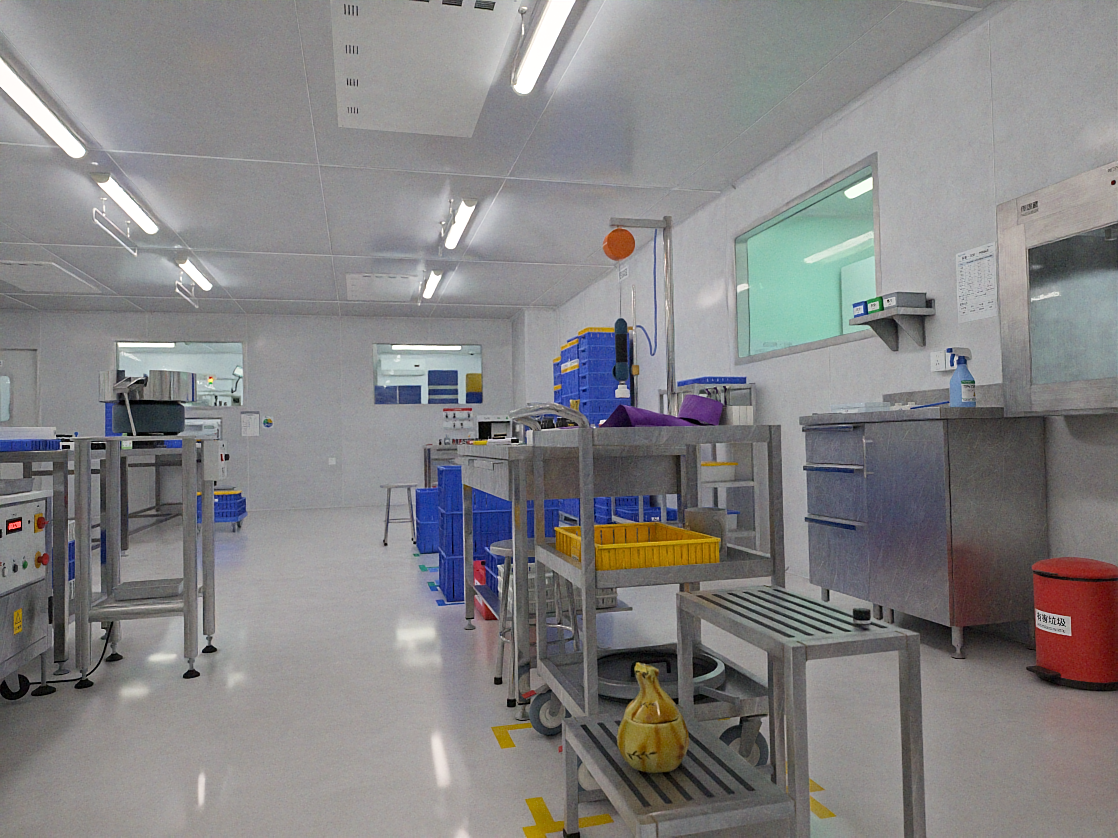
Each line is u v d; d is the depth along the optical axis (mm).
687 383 4996
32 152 4327
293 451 9876
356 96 3677
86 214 5489
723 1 2974
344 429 10047
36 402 9199
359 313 9899
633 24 3125
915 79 3489
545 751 2006
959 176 3243
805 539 4406
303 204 5369
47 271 7125
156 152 4366
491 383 10568
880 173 3731
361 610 3753
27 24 3028
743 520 5115
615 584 1705
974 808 1654
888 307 3407
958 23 3172
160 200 5213
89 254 6611
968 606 2734
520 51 3322
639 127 4166
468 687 2542
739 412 1830
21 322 9128
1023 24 2922
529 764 1928
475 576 3744
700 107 3929
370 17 2998
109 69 3401
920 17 3120
